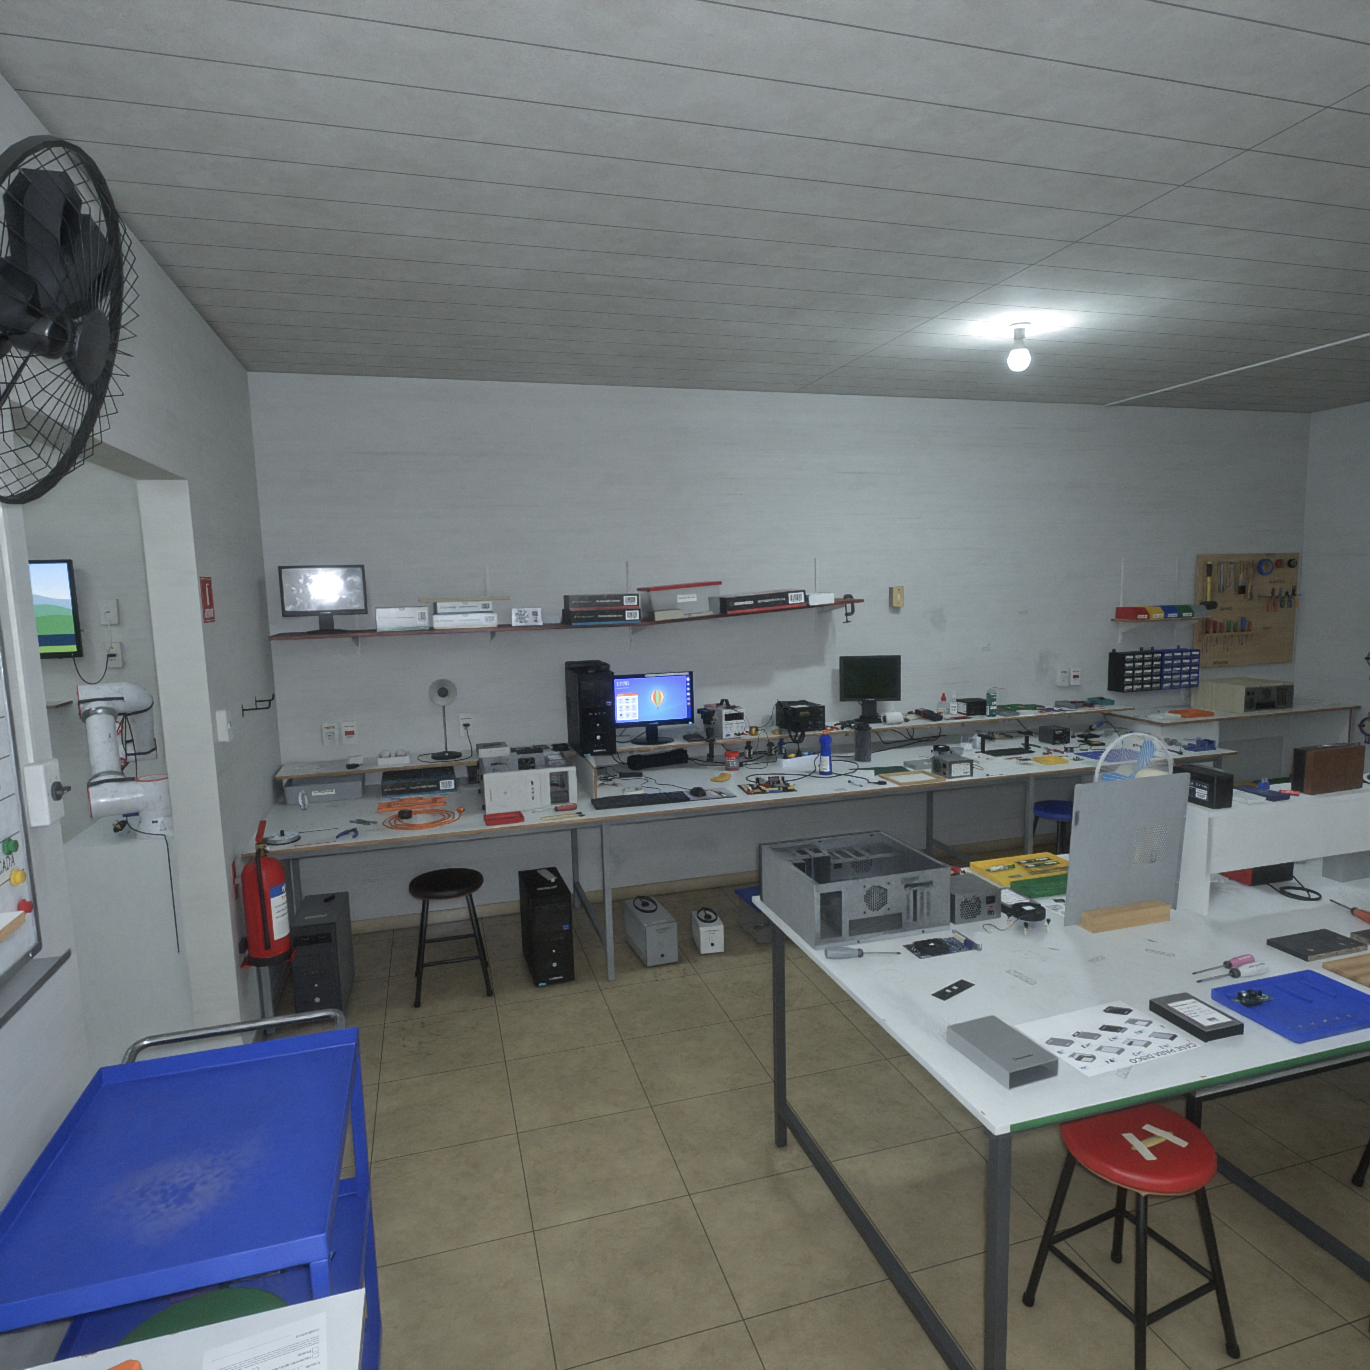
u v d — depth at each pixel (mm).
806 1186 2530
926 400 5052
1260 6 1600
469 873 3859
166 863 3096
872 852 2698
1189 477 5653
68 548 3922
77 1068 1765
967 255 2811
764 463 4815
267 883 3146
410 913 4548
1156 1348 1974
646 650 4746
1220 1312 1949
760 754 4922
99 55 1655
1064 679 5517
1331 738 5803
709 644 4846
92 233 1316
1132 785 2331
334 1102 1623
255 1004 3390
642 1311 2111
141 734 3447
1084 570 5504
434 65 1715
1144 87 1859
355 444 4210
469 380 4325
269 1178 1417
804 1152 2680
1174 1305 1880
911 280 3035
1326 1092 2916
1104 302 3341
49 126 1900
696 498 4727
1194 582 5764
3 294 1109
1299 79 1844
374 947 4301
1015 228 2601
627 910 4238
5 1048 1488
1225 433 5694
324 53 1667
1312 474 5895
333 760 4313
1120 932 2326
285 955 3214
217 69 1709
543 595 4553
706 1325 2066
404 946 4303
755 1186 2535
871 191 2326
